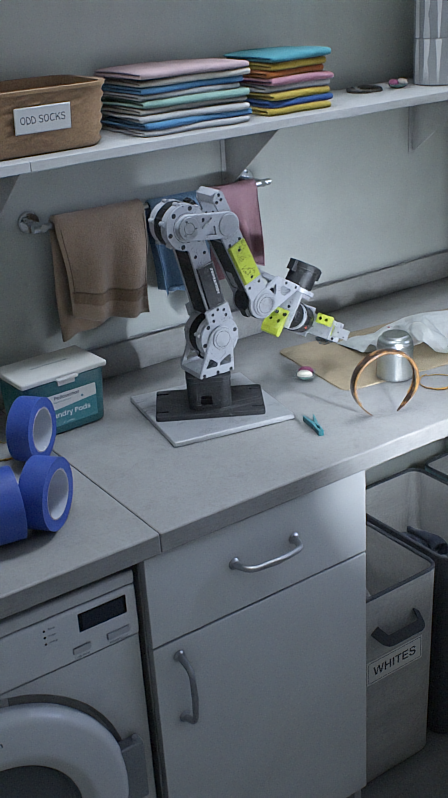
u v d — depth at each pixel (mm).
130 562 1553
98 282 1973
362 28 2298
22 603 1461
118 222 1990
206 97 1869
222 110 1894
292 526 1757
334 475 1757
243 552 1708
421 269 2621
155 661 1666
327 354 2214
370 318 2422
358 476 1816
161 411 1943
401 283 2594
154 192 2115
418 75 2280
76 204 2021
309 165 2329
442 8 2197
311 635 1873
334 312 2477
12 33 1845
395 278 2576
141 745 1691
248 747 1866
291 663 1865
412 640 2196
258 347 2287
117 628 1610
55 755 1567
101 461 1809
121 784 1675
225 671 1770
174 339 2238
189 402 1941
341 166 2385
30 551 1544
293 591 1809
